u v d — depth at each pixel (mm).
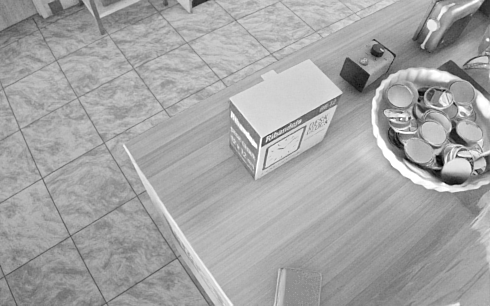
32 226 1510
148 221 1543
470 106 690
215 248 580
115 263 1454
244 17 2136
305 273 530
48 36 2044
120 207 1567
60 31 2063
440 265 382
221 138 674
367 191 632
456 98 696
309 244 587
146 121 1775
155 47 2005
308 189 631
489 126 681
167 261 1467
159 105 1821
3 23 2036
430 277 371
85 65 1937
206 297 1406
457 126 672
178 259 1472
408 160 625
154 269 1450
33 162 1655
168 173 638
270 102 537
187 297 1403
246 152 598
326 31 2103
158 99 1838
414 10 867
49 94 1842
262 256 576
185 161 650
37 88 1860
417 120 693
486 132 686
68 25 2087
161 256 1475
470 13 725
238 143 611
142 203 1579
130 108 1809
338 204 620
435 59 789
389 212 615
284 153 614
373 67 693
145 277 1433
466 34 837
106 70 1922
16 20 2078
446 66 773
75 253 1465
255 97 540
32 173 1628
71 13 2139
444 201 627
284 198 623
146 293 1404
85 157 1675
